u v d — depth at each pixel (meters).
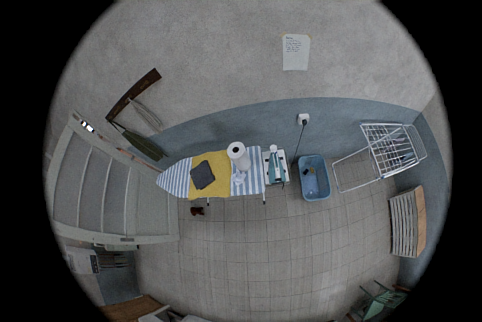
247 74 0.569
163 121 0.807
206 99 0.701
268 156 0.920
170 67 0.448
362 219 1.178
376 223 1.059
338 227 1.258
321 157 1.438
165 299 1.113
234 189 0.864
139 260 1.526
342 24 0.214
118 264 1.018
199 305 1.078
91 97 0.314
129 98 0.481
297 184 1.635
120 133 0.784
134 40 0.221
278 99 0.738
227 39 0.379
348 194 1.387
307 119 0.854
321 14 0.211
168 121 0.819
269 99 0.739
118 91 0.428
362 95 0.589
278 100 0.746
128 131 0.732
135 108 0.558
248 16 0.279
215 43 0.389
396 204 0.875
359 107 0.706
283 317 0.830
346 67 0.438
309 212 1.450
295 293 1.007
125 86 0.427
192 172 0.955
